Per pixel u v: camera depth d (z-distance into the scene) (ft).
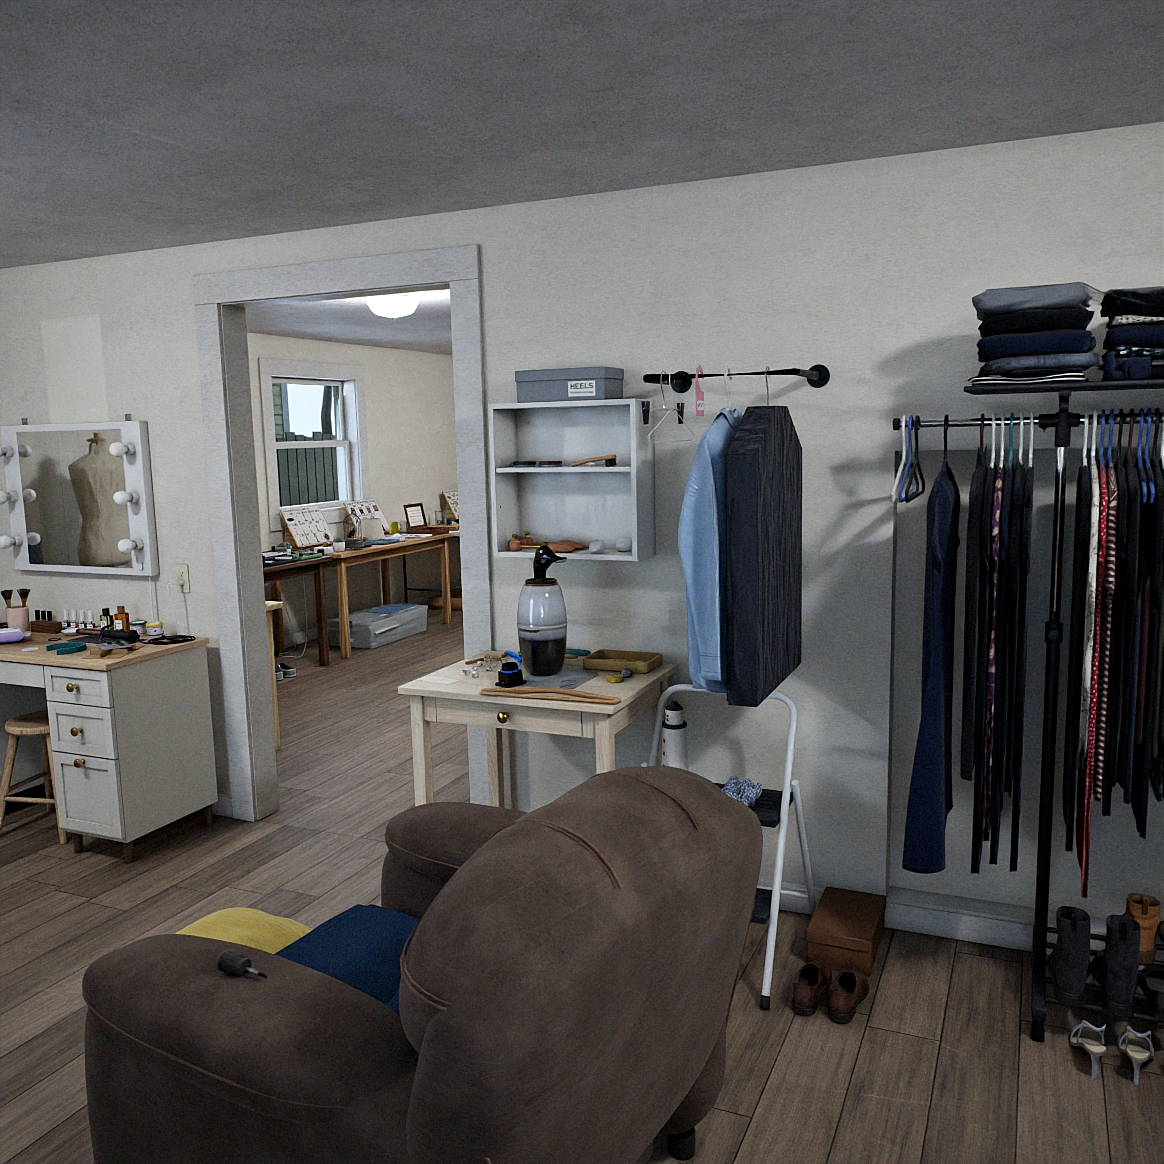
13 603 15.057
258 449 23.872
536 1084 4.483
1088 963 8.686
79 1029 8.912
